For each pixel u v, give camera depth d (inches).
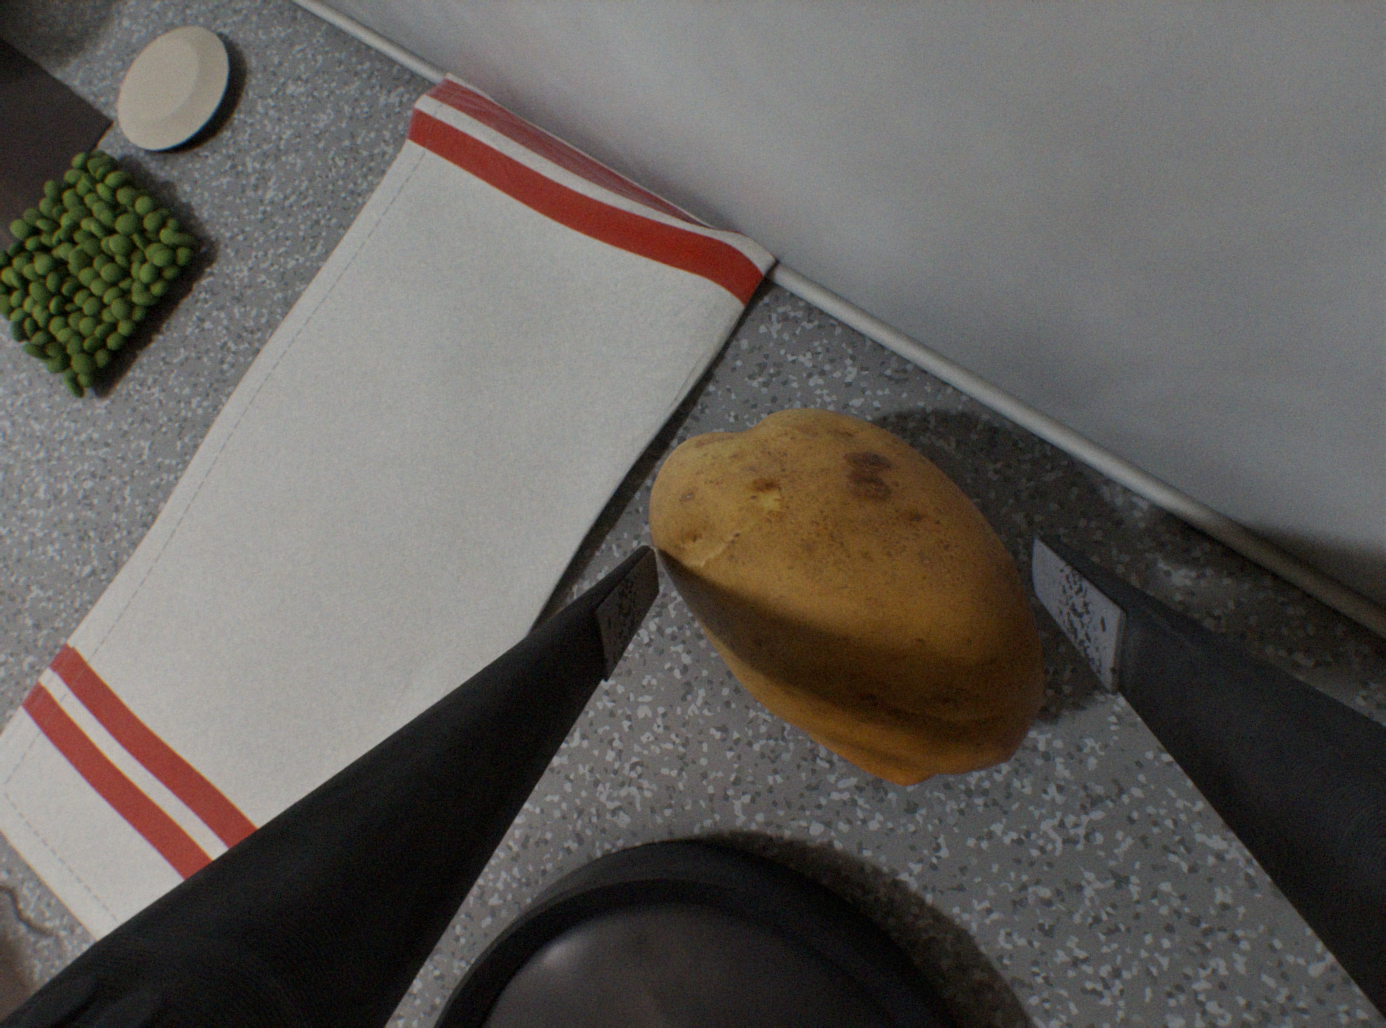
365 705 8.85
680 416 8.62
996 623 5.03
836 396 8.20
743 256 8.32
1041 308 5.76
